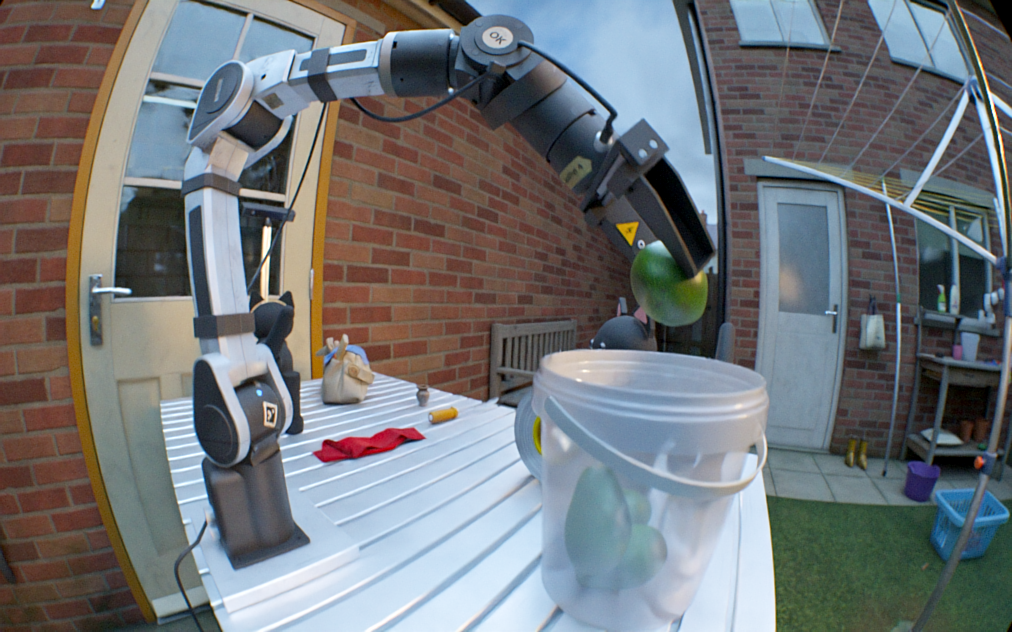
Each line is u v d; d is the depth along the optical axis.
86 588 0.374
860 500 1.261
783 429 2.297
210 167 0.241
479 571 0.310
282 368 0.575
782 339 2.302
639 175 0.192
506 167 2.110
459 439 0.661
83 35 0.266
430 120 1.552
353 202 1.274
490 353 2.114
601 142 0.216
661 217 0.202
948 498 0.614
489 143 1.949
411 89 0.253
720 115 2.566
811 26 2.238
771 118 2.096
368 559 0.309
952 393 1.158
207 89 0.210
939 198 1.178
